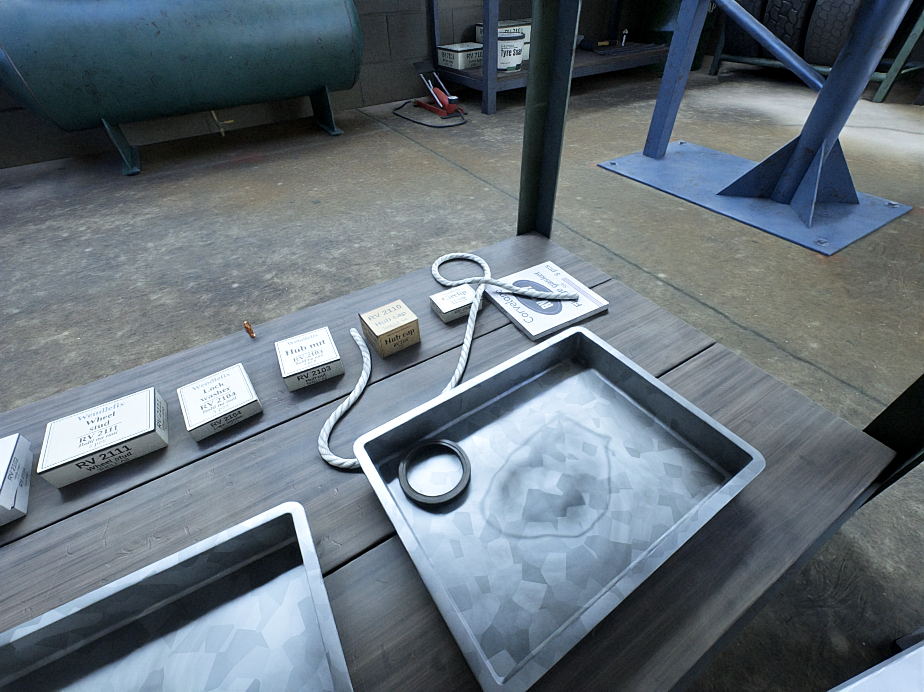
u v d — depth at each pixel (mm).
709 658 346
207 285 1033
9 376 815
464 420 503
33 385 795
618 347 594
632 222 1214
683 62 1366
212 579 378
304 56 1666
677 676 321
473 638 339
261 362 593
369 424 507
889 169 1449
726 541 393
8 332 918
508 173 1526
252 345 621
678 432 476
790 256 1053
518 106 2237
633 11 2882
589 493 429
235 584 375
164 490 450
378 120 2113
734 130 1822
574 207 1299
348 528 413
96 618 340
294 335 635
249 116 2071
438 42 2325
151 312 957
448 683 321
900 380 740
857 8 1950
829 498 421
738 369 556
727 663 452
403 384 554
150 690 321
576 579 370
